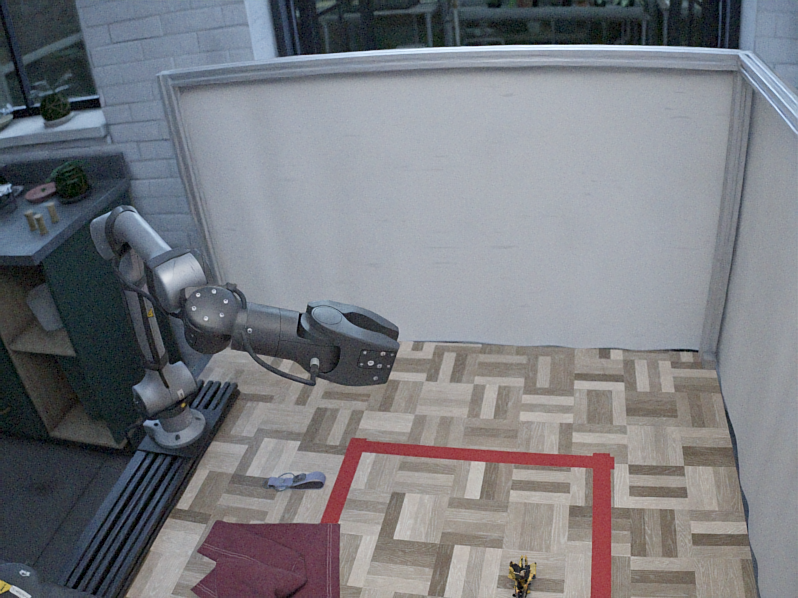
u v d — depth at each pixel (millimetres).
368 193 1373
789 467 859
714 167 1195
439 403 1368
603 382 1369
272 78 1279
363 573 1041
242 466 1265
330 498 1181
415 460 1242
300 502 1179
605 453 1205
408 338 1552
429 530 1103
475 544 1069
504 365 1449
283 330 866
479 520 1110
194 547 1106
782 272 943
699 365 1377
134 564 1063
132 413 2351
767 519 929
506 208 1330
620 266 1350
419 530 1105
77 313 2046
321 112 1301
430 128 1277
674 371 1371
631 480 1143
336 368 895
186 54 1981
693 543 1012
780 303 947
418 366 1475
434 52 1157
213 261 1507
